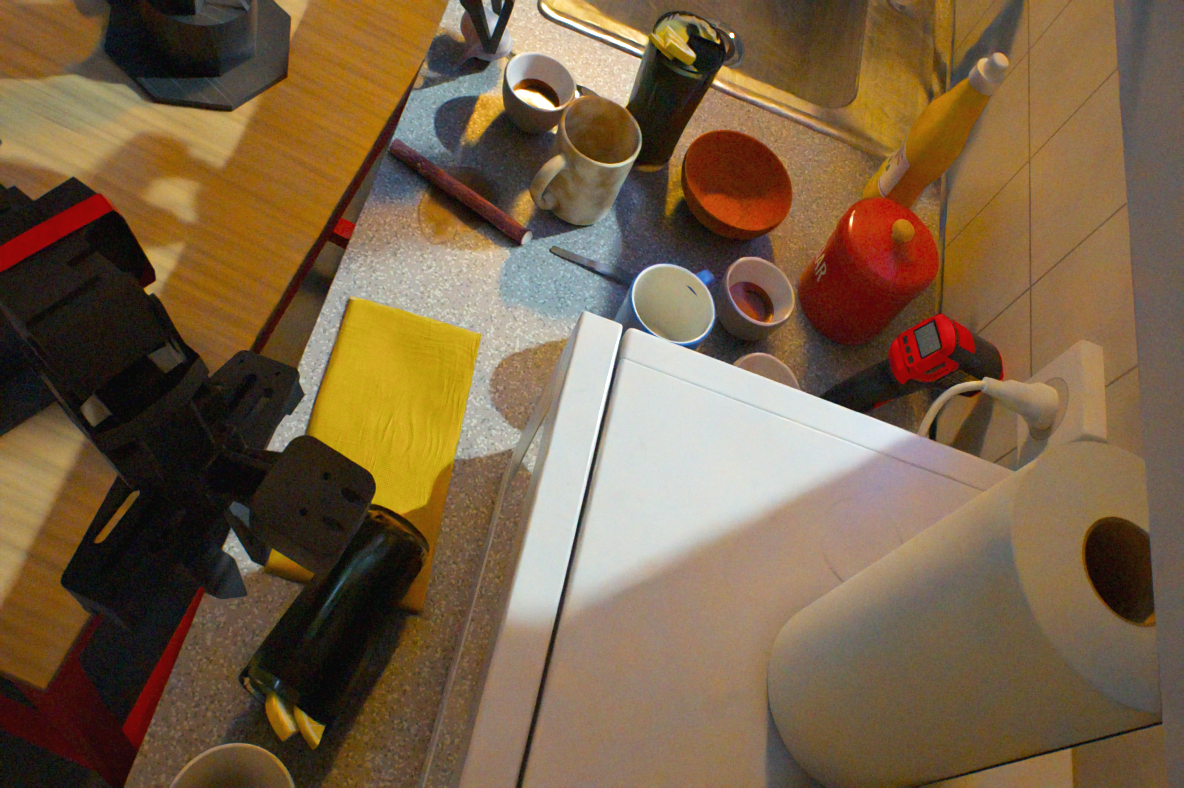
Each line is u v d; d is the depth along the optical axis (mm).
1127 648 381
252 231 1136
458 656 744
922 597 439
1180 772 233
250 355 571
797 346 1033
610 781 529
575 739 533
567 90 1035
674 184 1081
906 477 665
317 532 469
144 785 706
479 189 1006
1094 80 947
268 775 665
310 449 485
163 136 1157
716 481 624
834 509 639
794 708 545
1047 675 381
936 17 1332
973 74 976
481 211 981
